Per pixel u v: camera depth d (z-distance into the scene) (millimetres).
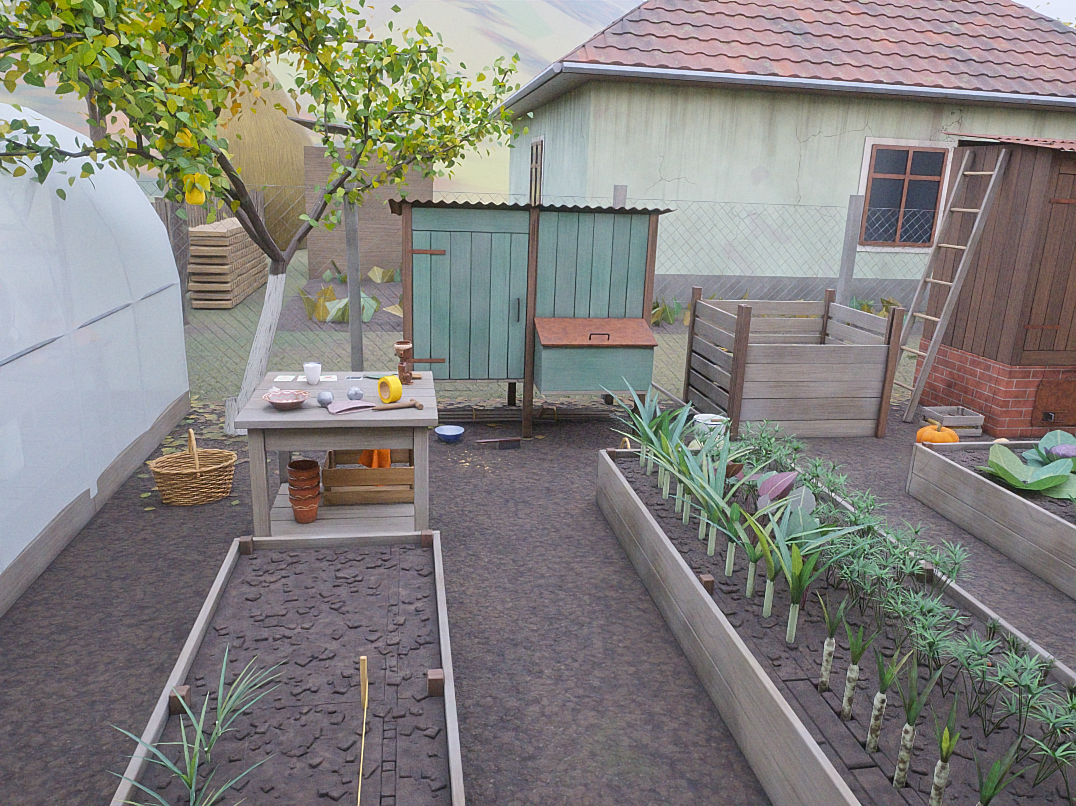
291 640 2472
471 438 5341
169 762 1829
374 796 1873
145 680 2687
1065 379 5776
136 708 2546
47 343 3448
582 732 2523
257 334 5093
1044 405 5803
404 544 3167
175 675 2225
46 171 3825
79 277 3900
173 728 2072
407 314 5007
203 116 3810
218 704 2063
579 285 5155
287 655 2402
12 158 3772
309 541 3103
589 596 3359
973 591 3527
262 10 4464
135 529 3803
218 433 5219
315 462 3504
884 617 2761
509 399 6136
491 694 2692
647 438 3955
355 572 2928
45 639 2893
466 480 4595
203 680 2260
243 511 4055
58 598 3171
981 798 1688
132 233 4765
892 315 5523
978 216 5755
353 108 4801
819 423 5632
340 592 2784
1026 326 5607
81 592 3223
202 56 4080
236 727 2086
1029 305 5571
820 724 2191
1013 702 2083
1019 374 5703
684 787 2307
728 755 2445
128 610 3107
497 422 5716
